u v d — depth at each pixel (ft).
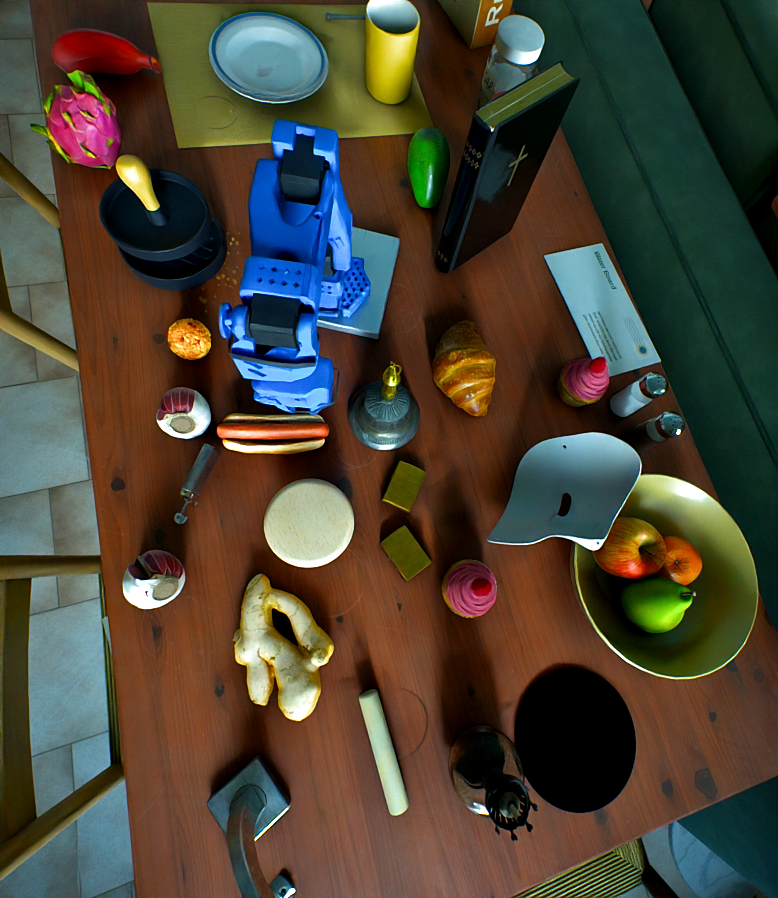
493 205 1.801
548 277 2.141
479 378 1.777
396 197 2.130
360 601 1.639
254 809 1.353
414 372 1.907
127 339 1.760
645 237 2.306
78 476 3.885
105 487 1.608
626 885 2.410
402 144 2.219
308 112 2.172
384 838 1.461
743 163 2.380
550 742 1.600
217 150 2.049
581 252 2.202
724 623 1.641
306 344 0.970
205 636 1.534
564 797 1.562
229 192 2.001
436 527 1.751
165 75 2.101
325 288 1.557
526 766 1.569
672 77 2.422
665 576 1.686
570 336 2.072
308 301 0.962
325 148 1.070
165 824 1.386
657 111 2.326
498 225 2.000
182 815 1.398
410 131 2.241
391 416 1.646
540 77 1.466
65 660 3.526
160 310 1.811
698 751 1.679
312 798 1.459
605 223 2.545
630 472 1.505
